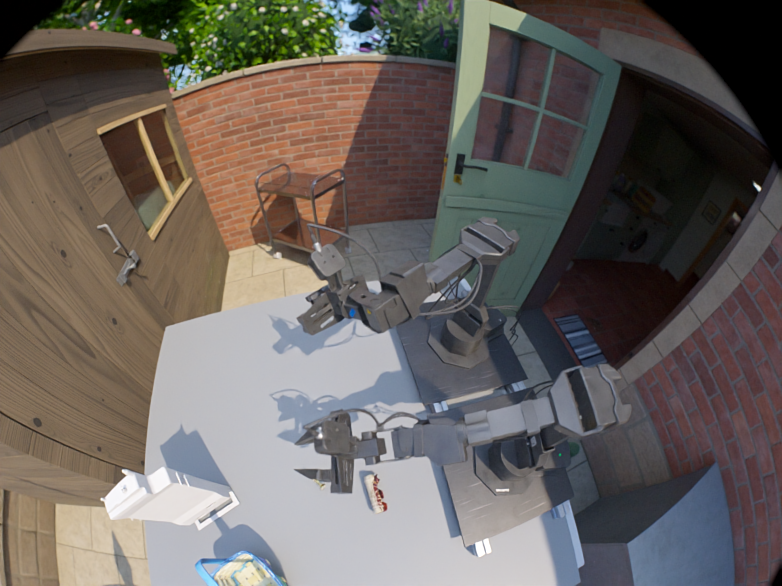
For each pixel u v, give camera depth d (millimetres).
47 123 258
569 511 566
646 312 2053
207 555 591
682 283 2241
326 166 2070
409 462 724
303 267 2371
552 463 592
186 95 1143
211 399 843
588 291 2184
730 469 346
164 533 613
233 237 2483
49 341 485
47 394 460
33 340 421
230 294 2249
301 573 577
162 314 1213
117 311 846
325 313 495
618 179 1776
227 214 2240
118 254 845
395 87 1467
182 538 611
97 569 1045
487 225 478
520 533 590
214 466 729
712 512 350
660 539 445
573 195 1016
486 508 601
